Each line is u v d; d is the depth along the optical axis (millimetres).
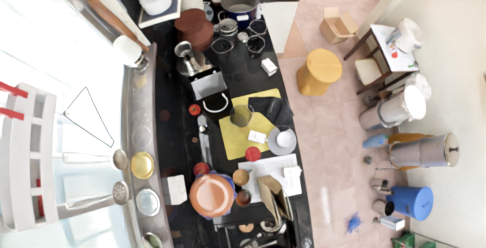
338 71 1361
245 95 923
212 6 1081
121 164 403
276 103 892
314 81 1441
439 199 945
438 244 828
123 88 550
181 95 932
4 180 111
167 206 548
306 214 779
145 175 518
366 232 1388
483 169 529
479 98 564
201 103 598
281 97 916
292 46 1871
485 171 508
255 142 864
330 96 1729
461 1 489
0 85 98
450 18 644
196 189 690
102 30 425
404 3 1041
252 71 953
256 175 831
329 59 1388
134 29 527
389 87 1595
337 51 1855
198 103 587
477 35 466
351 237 1389
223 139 870
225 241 879
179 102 911
